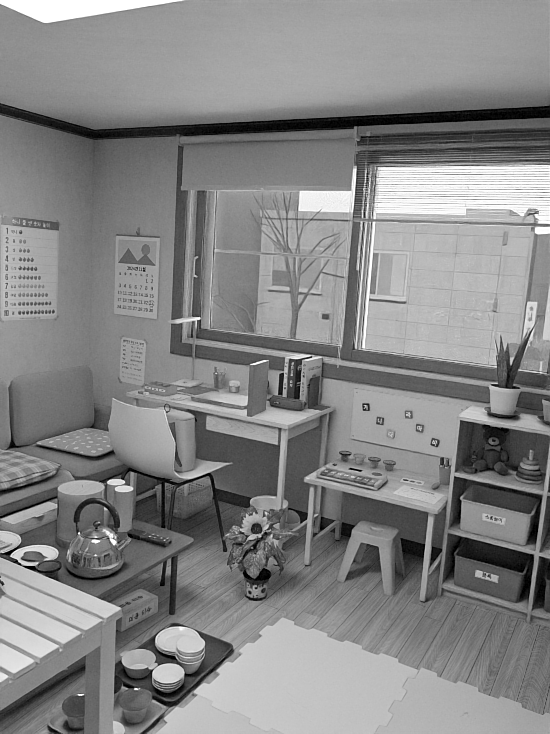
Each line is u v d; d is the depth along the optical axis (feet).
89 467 11.348
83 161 13.703
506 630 9.119
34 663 3.786
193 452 10.370
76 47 8.103
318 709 7.206
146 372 13.852
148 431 9.662
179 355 13.375
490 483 9.398
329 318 11.869
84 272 14.138
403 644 8.617
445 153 10.416
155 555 8.322
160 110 11.371
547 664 8.379
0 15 7.138
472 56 7.478
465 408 10.590
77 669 7.673
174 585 8.896
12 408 11.881
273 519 9.573
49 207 13.092
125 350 14.067
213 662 7.957
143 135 13.184
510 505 10.104
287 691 7.474
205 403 11.188
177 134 12.509
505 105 9.538
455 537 10.334
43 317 13.311
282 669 7.870
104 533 7.758
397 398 11.138
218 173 12.314
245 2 6.332
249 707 7.166
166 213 13.157
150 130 12.998
